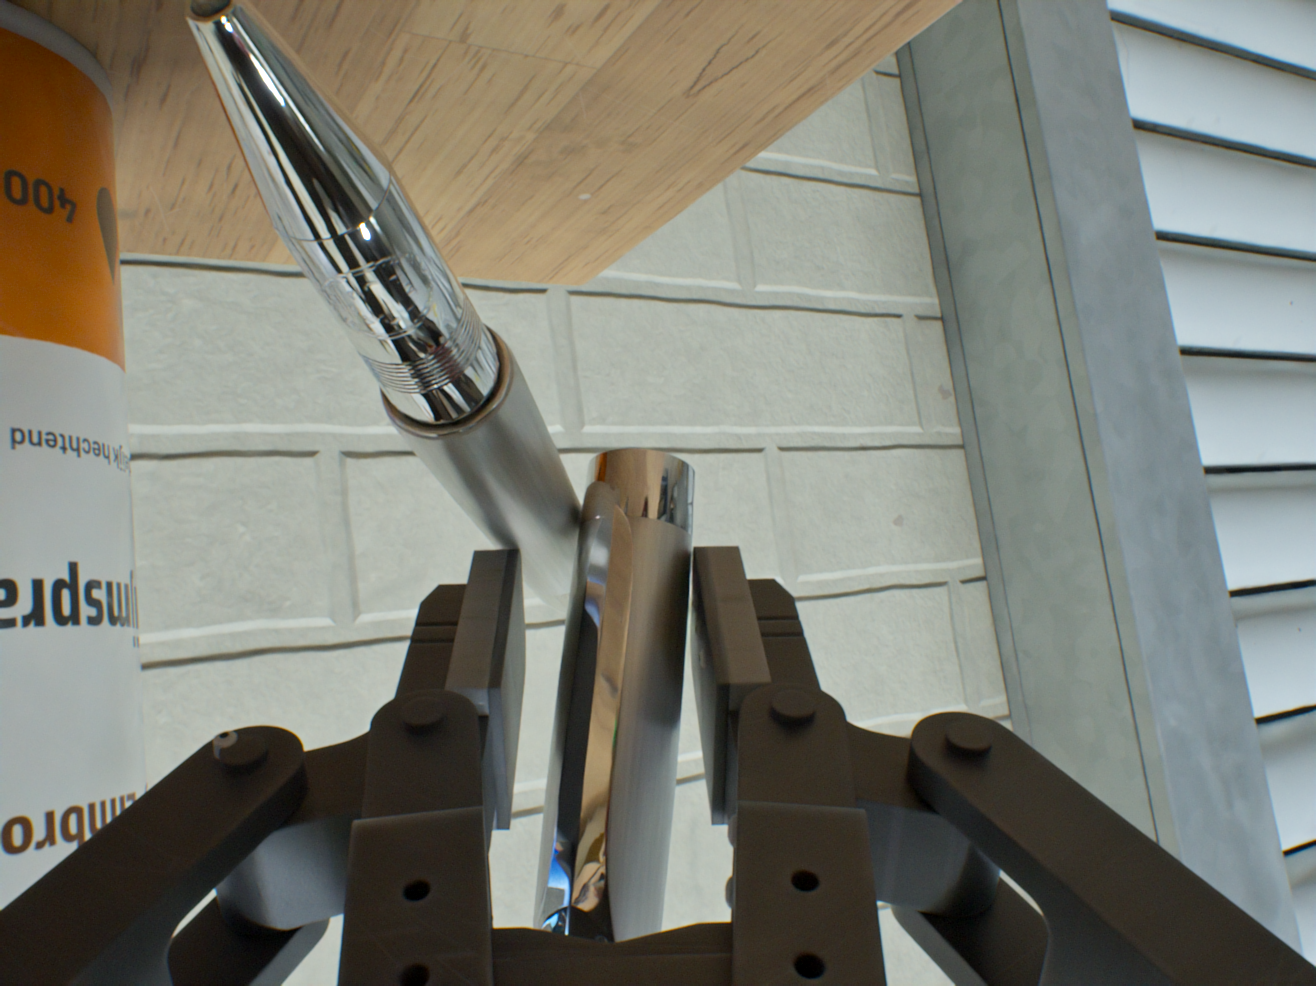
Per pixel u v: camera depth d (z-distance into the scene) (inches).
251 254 11.74
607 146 10.29
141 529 15.75
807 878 3.84
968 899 4.80
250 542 16.46
